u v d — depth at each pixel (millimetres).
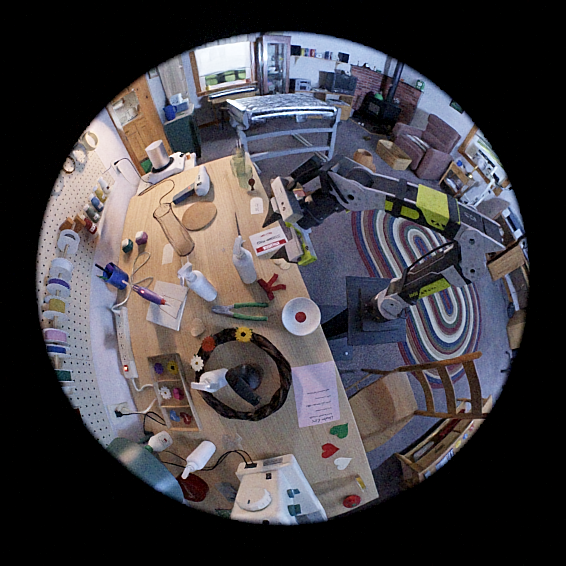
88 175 364
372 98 2195
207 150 2101
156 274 604
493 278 1455
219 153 2049
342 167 294
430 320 1304
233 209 709
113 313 528
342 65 1650
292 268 621
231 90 1781
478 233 143
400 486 630
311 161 281
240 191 747
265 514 132
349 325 549
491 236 134
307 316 559
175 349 513
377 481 733
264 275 611
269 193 1738
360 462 367
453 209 174
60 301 197
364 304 554
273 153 1671
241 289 592
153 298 451
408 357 1195
